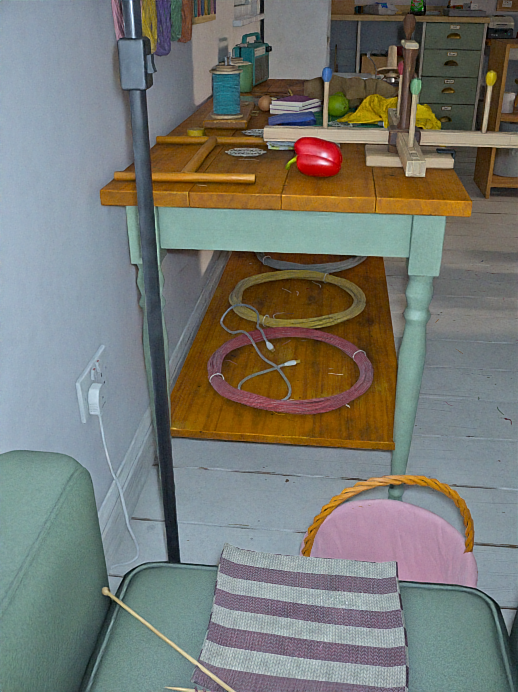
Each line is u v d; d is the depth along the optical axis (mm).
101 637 776
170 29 1470
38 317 1041
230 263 2399
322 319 1947
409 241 1247
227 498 1607
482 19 4728
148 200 896
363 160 1419
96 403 1246
